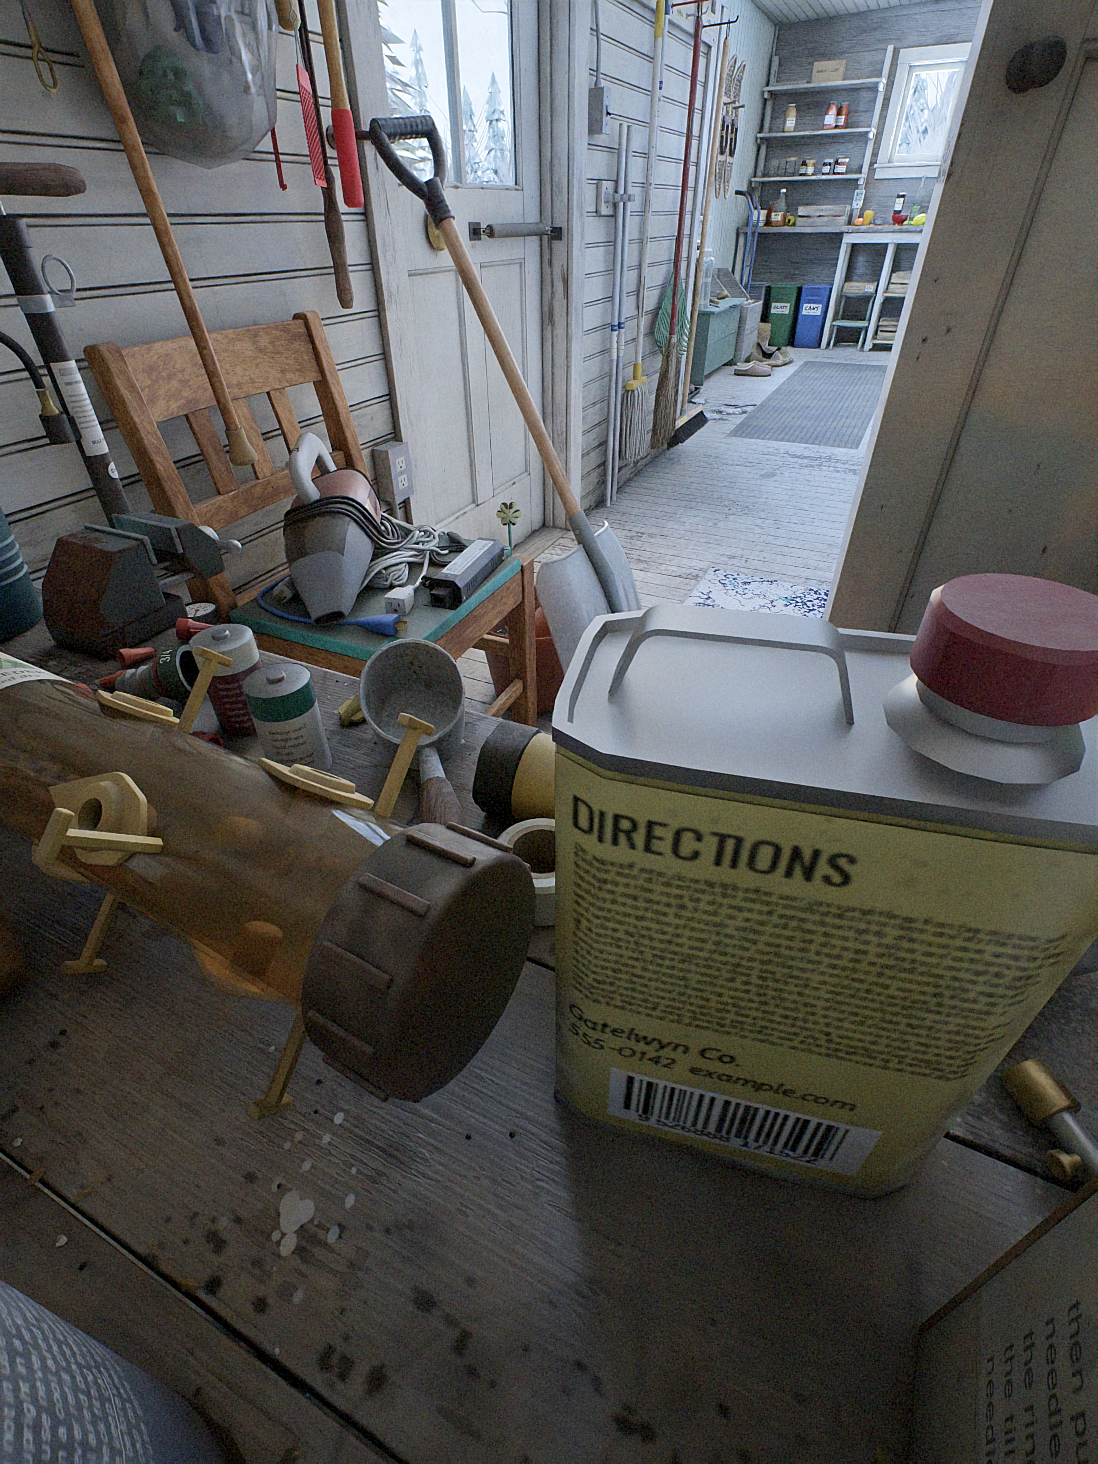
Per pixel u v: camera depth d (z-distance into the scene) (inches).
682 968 6.53
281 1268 7.85
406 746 9.21
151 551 18.95
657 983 6.77
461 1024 8.10
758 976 6.32
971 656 4.84
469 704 67.40
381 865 7.63
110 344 36.97
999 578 5.41
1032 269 31.80
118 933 11.58
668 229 110.22
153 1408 5.10
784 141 226.50
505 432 88.35
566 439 96.33
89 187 36.43
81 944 11.42
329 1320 7.47
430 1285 7.71
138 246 39.37
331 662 42.74
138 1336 7.39
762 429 150.98
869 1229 8.08
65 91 34.43
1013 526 38.94
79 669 18.47
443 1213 8.26
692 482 122.29
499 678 64.10
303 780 9.12
